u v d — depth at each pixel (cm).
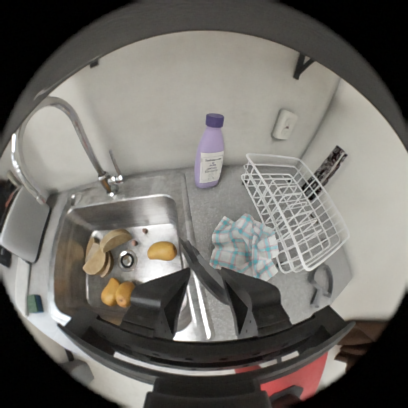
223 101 27.4
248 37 10.8
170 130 32.3
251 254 29.3
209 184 39.0
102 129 24.6
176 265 41.7
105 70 11.7
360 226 23.5
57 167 25.2
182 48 13.3
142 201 37.6
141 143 33.1
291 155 48.7
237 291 7.4
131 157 36.0
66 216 28.7
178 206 35.5
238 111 30.5
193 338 17.1
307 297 22.2
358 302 15.5
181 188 39.4
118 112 22.7
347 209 29.7
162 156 39.3
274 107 29.4
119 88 17.5
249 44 12.6
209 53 15.3
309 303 21.1
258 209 34.8
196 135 35.6
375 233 16.5
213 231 32.5
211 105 28.1
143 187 38.4
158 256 38.3
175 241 46.8
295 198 42.6
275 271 26.9
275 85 22.8
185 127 32.6
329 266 27.1
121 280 35.1
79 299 22.8
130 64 13.3
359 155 20.6
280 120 31.9
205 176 35.5
